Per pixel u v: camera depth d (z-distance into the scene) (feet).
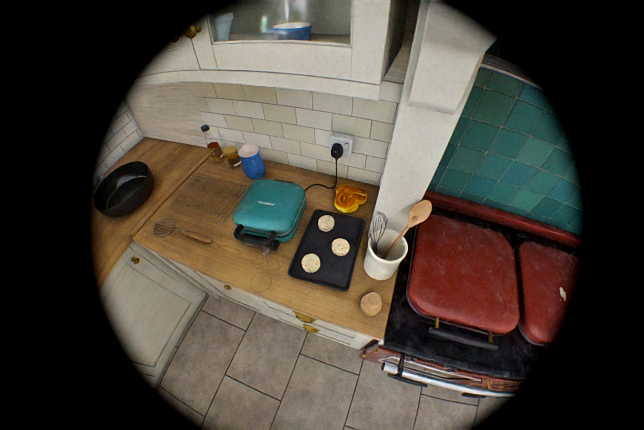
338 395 4.022
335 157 2.850
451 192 2.903
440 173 2.732
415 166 1.697
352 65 1.176
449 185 2.828
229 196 3.112
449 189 2.879
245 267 2.463
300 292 2.304
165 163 3.589
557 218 2.555
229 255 2.549
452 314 1.978
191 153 3.743
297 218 2.676
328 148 3.002
